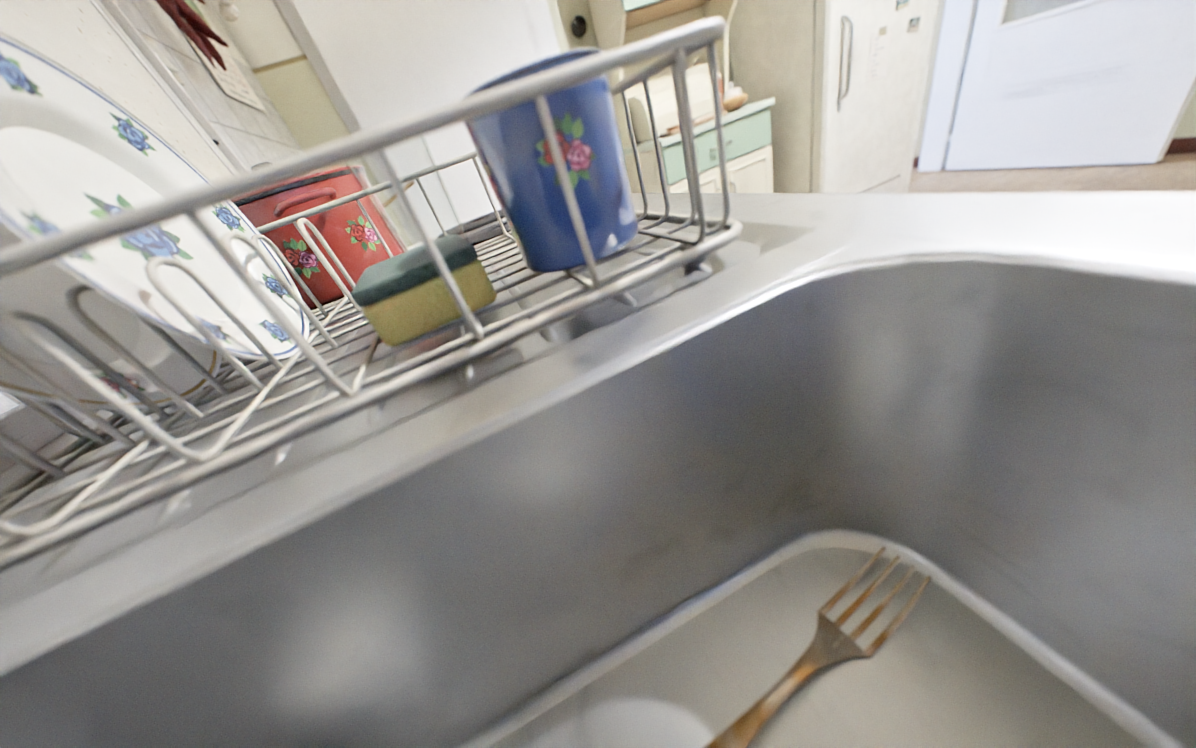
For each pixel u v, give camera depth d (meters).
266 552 0.120
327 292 0.454
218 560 0.117
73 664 0.112
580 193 0.188
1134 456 0.113
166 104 0.595
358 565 0.132
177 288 0.218
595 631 0.191
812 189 1.677
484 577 0.154
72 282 0.234
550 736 0.183
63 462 0.207
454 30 1.384
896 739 0.149
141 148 0.236
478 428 0.131
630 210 0.212
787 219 0.210
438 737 0.181
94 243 0.111
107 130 0.219
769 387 0.169
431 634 0.155
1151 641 0.125
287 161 0.118
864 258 0.148
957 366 0.146
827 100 1.459
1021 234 0.127
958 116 2.401
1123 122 1.847
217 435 0.221
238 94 1.045
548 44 1.502
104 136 0.218
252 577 0.121
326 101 1.382
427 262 0.184
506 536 0.150
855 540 0.212
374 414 0.177
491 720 0.190
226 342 0.209
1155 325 0.100
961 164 2.491
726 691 0.177
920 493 0.181
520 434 0.135
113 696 0.120
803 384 0.173
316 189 0.397
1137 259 0.101
